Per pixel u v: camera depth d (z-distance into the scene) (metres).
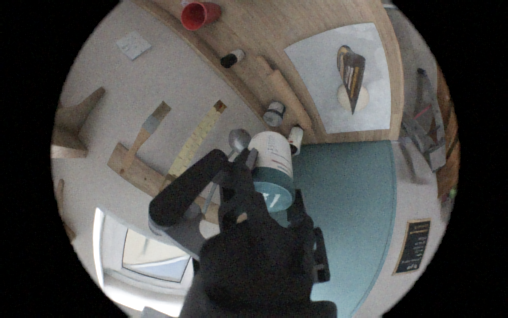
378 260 0.160
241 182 0.074
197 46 0.312
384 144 0.360
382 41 0.102
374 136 0.385
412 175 0.617
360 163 0.414
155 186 0.254
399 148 0.881
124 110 0.194
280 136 0.165
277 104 0.484
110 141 0.170
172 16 0.196
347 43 0.175
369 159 0.390
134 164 0.215
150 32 0.176
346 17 0.114
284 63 0.338
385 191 0.281
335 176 0.467
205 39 0.318
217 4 0.178
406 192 0.618
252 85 0.472
